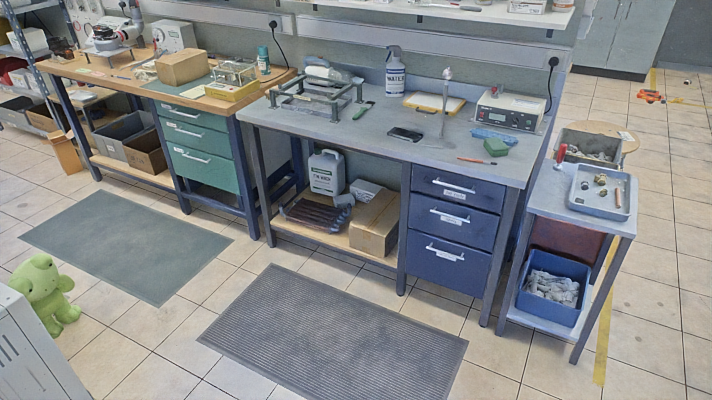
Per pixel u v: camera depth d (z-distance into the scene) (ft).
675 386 6.026
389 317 7.043
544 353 6.478
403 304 7.273
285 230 7.944
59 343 6.783
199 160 7.853
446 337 6.718
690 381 6.080
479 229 5.893
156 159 9.256
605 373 6.200
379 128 6.256
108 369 6.405
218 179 8.098
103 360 6.527
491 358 6.429
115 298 7.495
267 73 7.891
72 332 6.945
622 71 14.693
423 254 6.616
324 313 7.138
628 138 9.584
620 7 13.625
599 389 6.013
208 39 8.895
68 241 8.688
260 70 8.144
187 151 8.095
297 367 6.356
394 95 7.107
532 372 6.237
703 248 8.199
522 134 6.031
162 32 8.584
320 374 6.265
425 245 6.501
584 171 5.887
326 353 6.534
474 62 6.643
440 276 6.689
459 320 6.986
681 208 9.176
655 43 13.686
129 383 6.221
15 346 4.087
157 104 7.785
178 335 6.861
